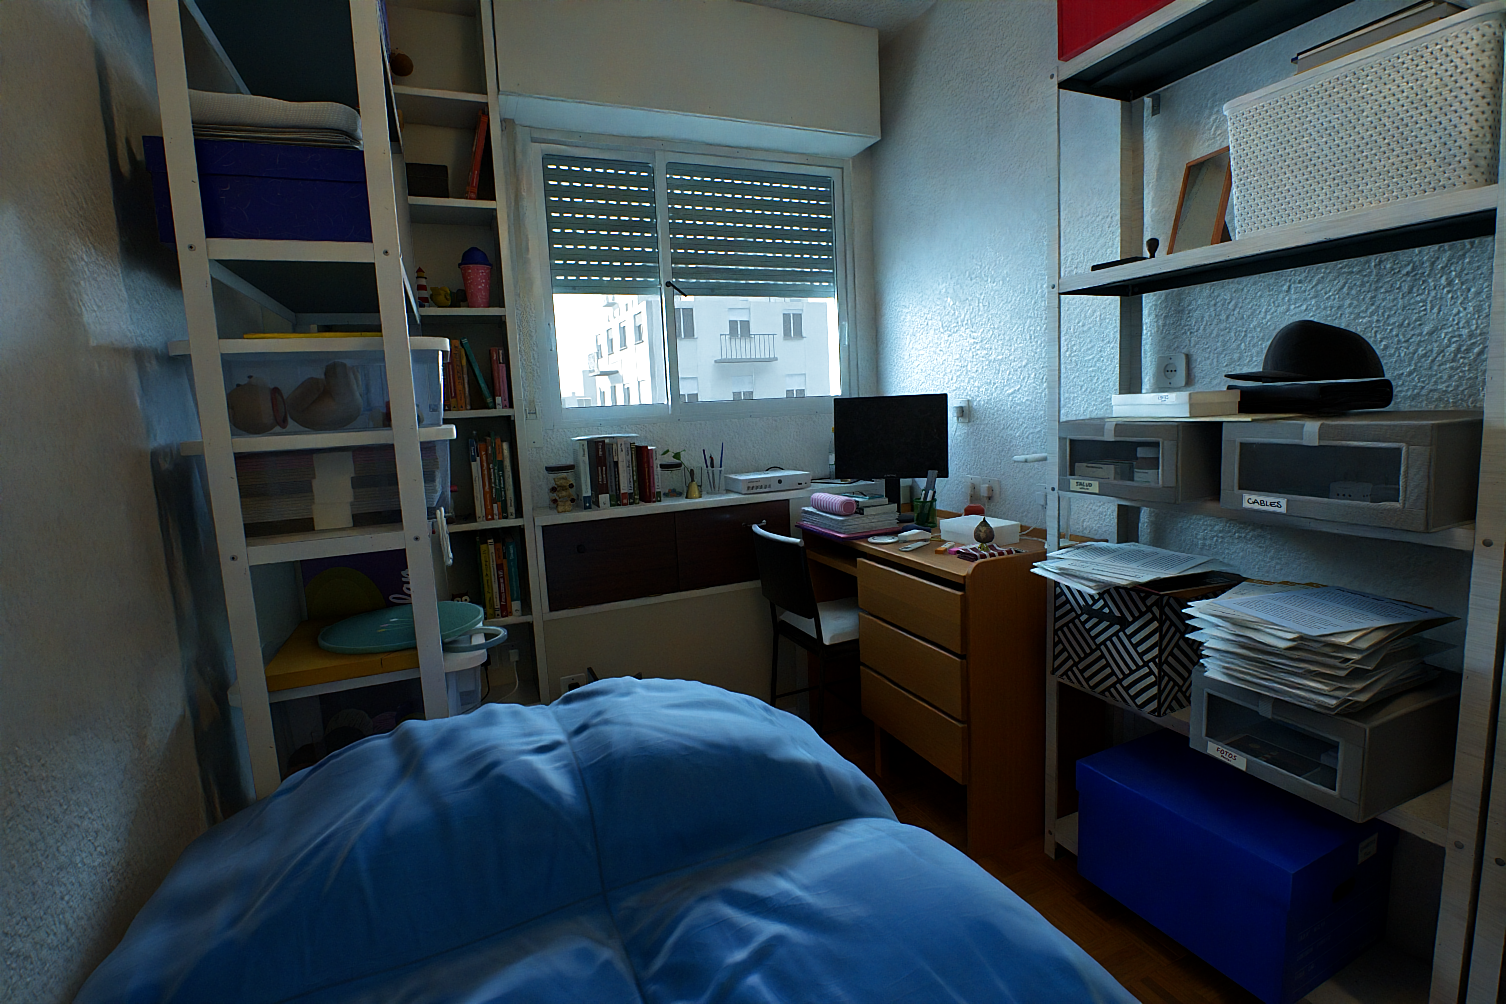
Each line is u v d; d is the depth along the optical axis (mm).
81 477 919
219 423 1096
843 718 2809
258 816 952
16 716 735
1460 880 1079
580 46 2214
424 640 1247
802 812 950
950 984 652
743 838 916
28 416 812
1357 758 1113
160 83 1025
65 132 952
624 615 2460
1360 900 1375
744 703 1234
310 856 810
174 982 696
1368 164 1125
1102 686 1645
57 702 812
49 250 889
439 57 2262
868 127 2649
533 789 890
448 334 2352
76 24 1005
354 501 1267
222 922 751
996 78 2249
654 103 2323
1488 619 1024
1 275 783
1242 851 1322
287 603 1922
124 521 1028
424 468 1312
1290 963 1281
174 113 1036
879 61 2811
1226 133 1614
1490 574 1018
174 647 1158
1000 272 2319
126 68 1173
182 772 1135
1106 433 1485
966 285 2474
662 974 702
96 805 870
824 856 853
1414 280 1321
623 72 2274
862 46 2607
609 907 821
